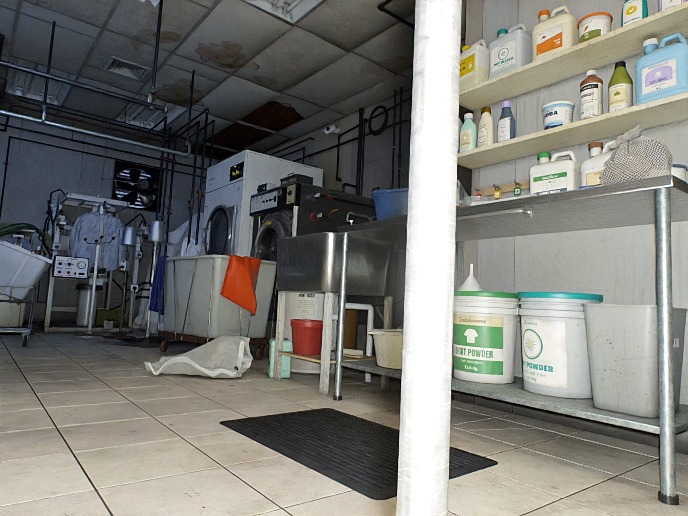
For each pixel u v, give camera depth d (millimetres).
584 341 1700
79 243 5642
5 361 3123
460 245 2635
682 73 1723
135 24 4122
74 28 4273
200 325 3670
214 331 3571
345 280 2465
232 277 3596
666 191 1344
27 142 6496
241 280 3598
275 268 3946
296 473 1349
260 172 4886
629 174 1436
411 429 282
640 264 1924
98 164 7028
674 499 1254
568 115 2071
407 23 3797
